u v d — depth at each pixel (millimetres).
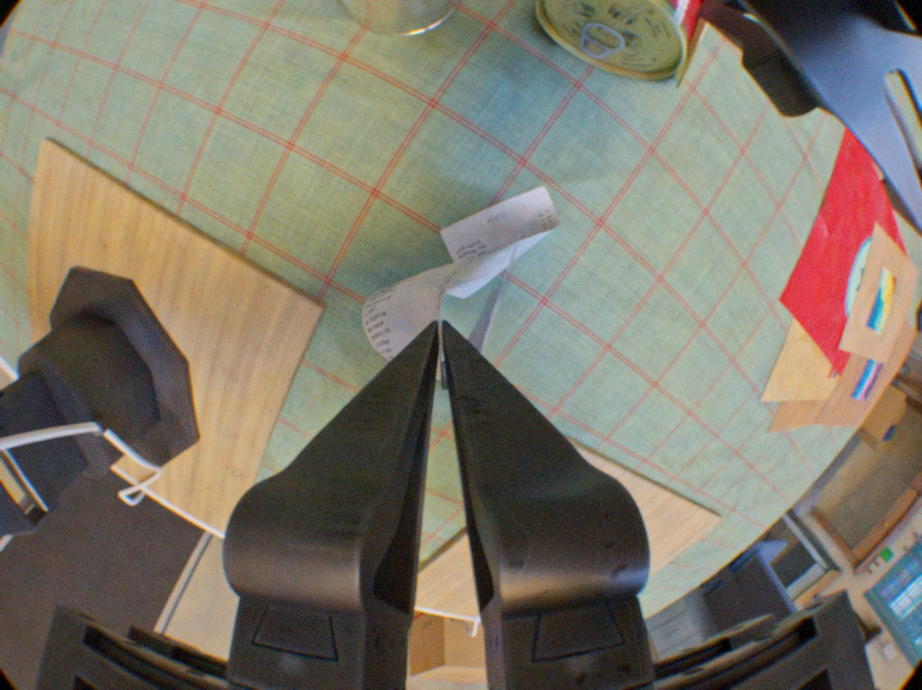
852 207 190
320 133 176
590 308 233
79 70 115
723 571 1198
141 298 195
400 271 217
